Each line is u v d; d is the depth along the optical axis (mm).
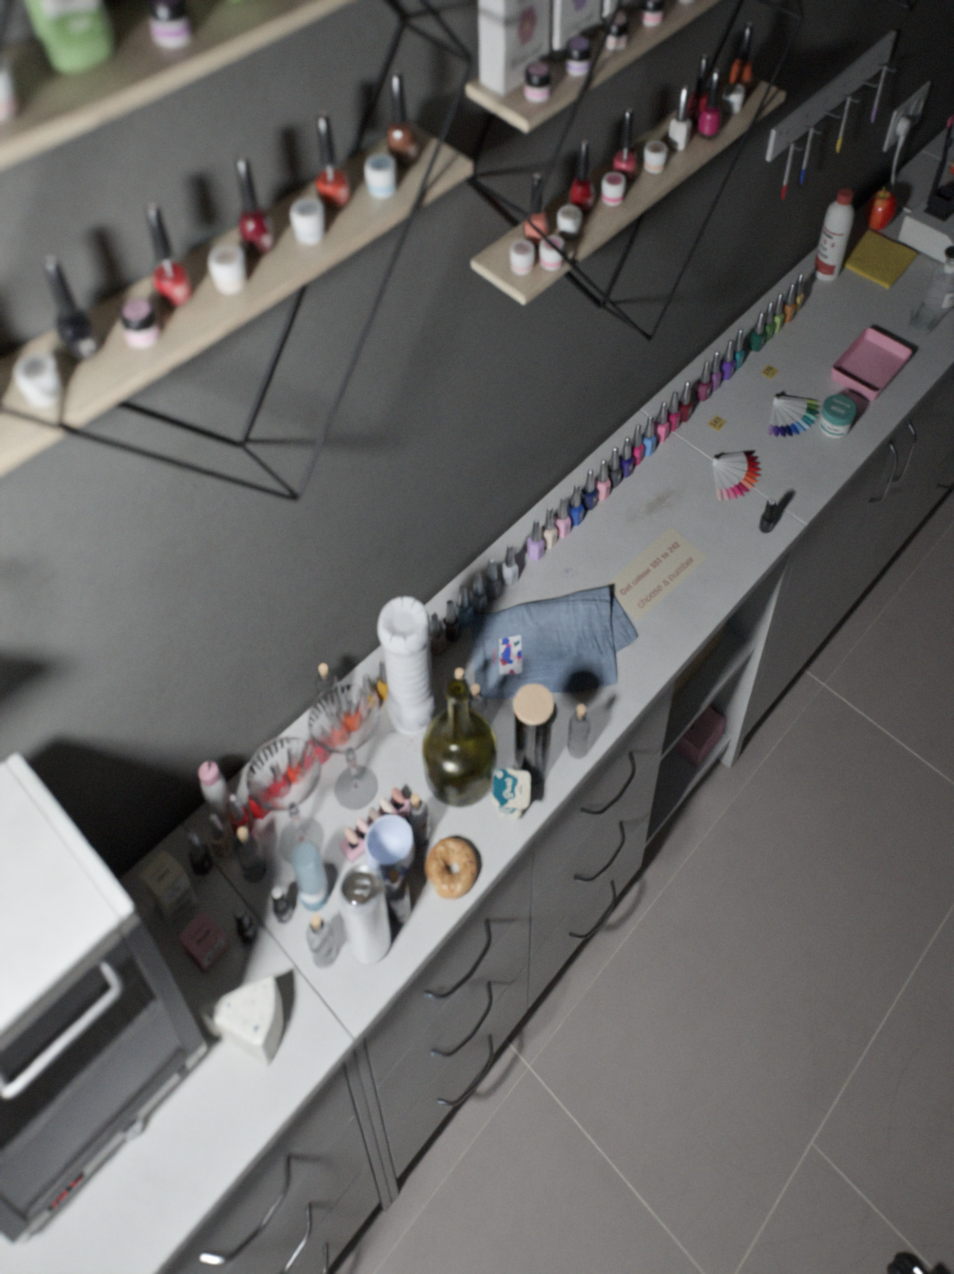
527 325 1769
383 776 1708
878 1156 2126
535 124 1351
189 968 1526
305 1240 1651
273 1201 1553
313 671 1759
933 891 2448
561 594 1934
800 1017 2276
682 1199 2073
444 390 1671
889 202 2542
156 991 1243
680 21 1494
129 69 938
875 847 2508
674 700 2219
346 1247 2021
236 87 1136
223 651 1554
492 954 1821
